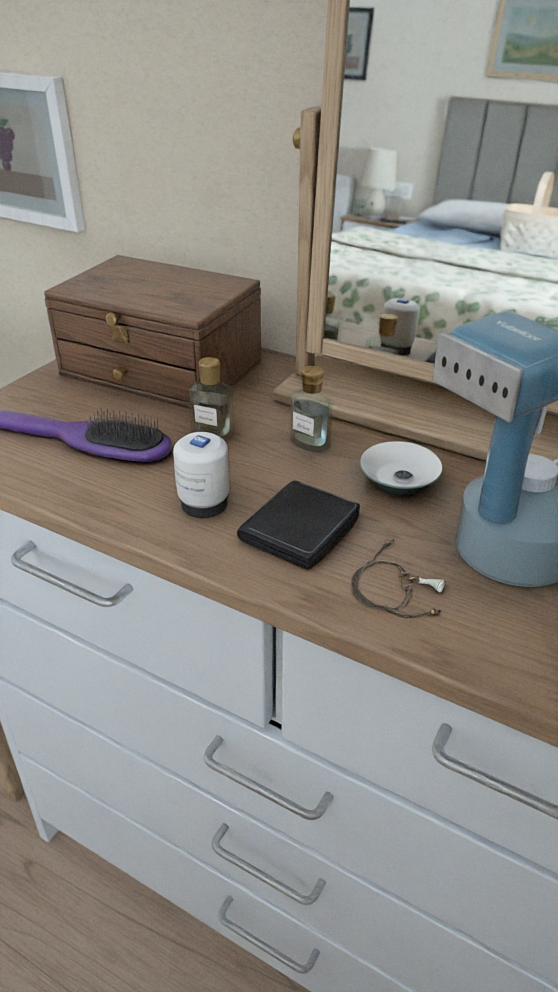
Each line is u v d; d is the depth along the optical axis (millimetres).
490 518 651
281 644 736
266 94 905
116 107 1022
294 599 665
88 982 1188
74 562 814
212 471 726
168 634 793
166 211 1068
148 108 997
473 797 673
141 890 1304
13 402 953
